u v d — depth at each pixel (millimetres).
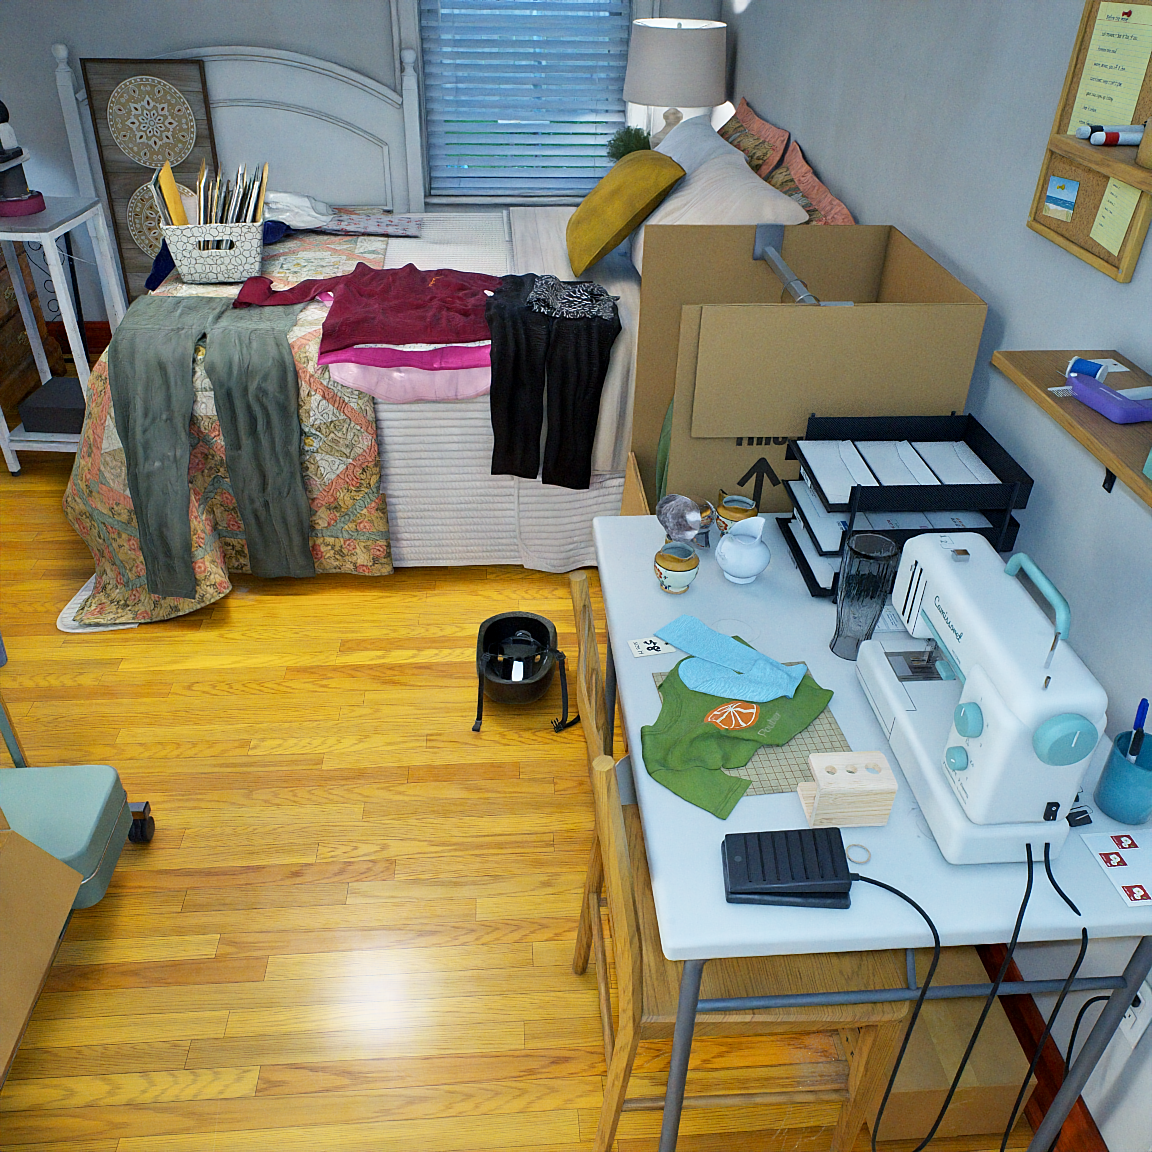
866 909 1204
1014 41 1768
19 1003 1559
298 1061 1805
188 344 2646
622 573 1796
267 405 2707
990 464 1768
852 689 1543
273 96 3979
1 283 3805
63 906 1715
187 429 2695
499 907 2090
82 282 4394
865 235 2209
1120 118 1455
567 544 3049
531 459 2830
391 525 2980
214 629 2859
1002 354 1474
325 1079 1779
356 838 2235
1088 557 1583
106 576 2950
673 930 1173
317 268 3197
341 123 4038
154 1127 1703
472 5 3920
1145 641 1447
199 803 2312
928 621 1336
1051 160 1639
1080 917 1202
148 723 2530
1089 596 1583
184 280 2997
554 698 2642
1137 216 1416
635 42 3683
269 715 2564
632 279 3191
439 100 4116
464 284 2938
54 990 1911
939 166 2076
